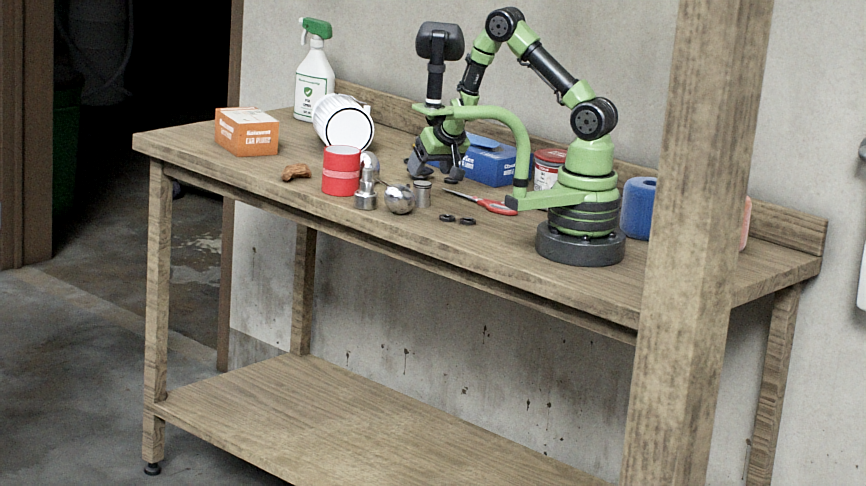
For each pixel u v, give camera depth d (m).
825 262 3.535
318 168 3.828
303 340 4.543
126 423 4.531
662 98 3.727
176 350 5.041
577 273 3.276
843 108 3.442
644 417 2.342
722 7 2.139
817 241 3.493
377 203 3.608
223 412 4.167
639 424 2.350
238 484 4.245
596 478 3.984
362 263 4.444
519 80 3.983
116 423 4.526
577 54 3.857
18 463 4.257
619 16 3.762
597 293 3.175
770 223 3.559
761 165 3.593
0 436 4.394
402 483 3.877
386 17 4.225
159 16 9.778
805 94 3.493
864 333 3.506
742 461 3.767
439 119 3.080
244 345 4.822
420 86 4.193
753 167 3.607
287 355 4.549
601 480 3.976
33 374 4.788
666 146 2.234
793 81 3.505
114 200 6.387
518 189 3.212
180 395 4.243
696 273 2.240
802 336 3.605
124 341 5.075
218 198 6.518
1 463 4.249
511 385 4.179
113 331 5.143
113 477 4.226
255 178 3.727
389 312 4.412
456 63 4.101
